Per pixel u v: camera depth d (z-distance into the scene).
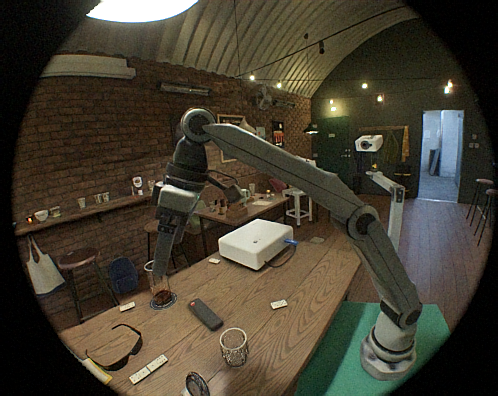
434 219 3.449
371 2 3.189
